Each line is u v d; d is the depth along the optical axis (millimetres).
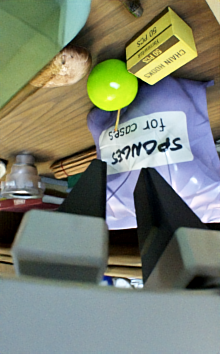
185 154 160
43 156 364
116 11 124
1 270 463
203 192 161
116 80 146
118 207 192
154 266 61
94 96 155
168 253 51
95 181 67
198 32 138
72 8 57
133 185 180
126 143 171
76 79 138
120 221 215
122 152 177
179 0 116
